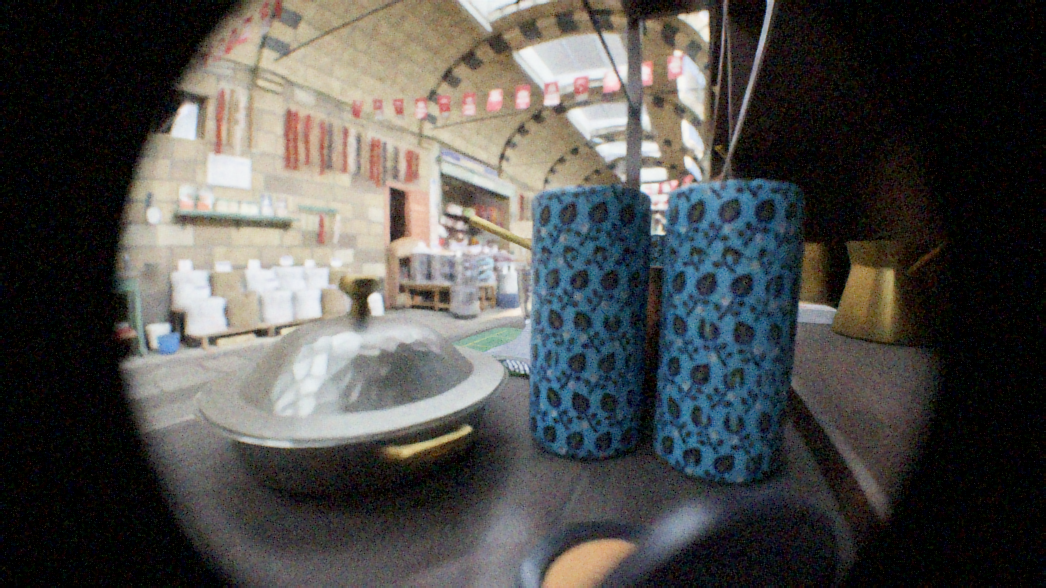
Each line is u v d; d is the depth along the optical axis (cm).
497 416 22.7
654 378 26.6
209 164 369.4
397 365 16.1
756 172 65.2
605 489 15.4
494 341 42.4
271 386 14.6
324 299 465.9
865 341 30.8
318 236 516.9
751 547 5.0
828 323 40.6
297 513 12.9
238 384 16.6
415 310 636.2
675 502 14.4
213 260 386.8
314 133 481.8
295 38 431.9
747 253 14.1
